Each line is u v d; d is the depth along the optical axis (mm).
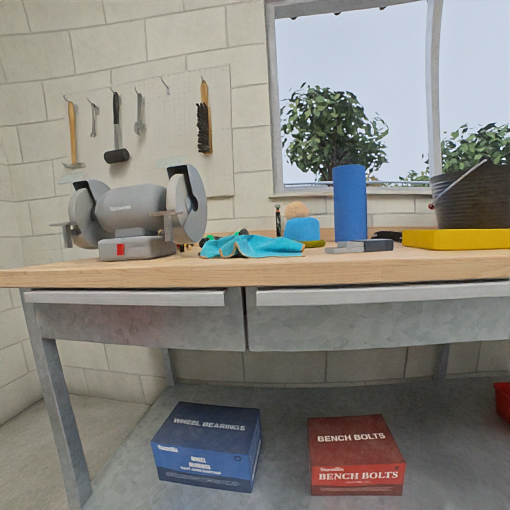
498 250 443
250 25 958
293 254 491
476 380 1029
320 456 618
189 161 1060
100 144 1087
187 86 1010
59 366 554
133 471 686
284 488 631
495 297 397
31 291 461
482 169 603
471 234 460
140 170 1087
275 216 1018
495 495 576
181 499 604
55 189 1163
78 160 1110
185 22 981
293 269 397
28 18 1047
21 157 1156
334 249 480
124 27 1009
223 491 627
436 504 559
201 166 1059
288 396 1083
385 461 578
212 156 1048
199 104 1018
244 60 985
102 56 1038
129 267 426
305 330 441
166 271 419
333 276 393
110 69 1044
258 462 727
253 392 1126
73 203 537
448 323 413
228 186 1061
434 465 656
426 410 887
